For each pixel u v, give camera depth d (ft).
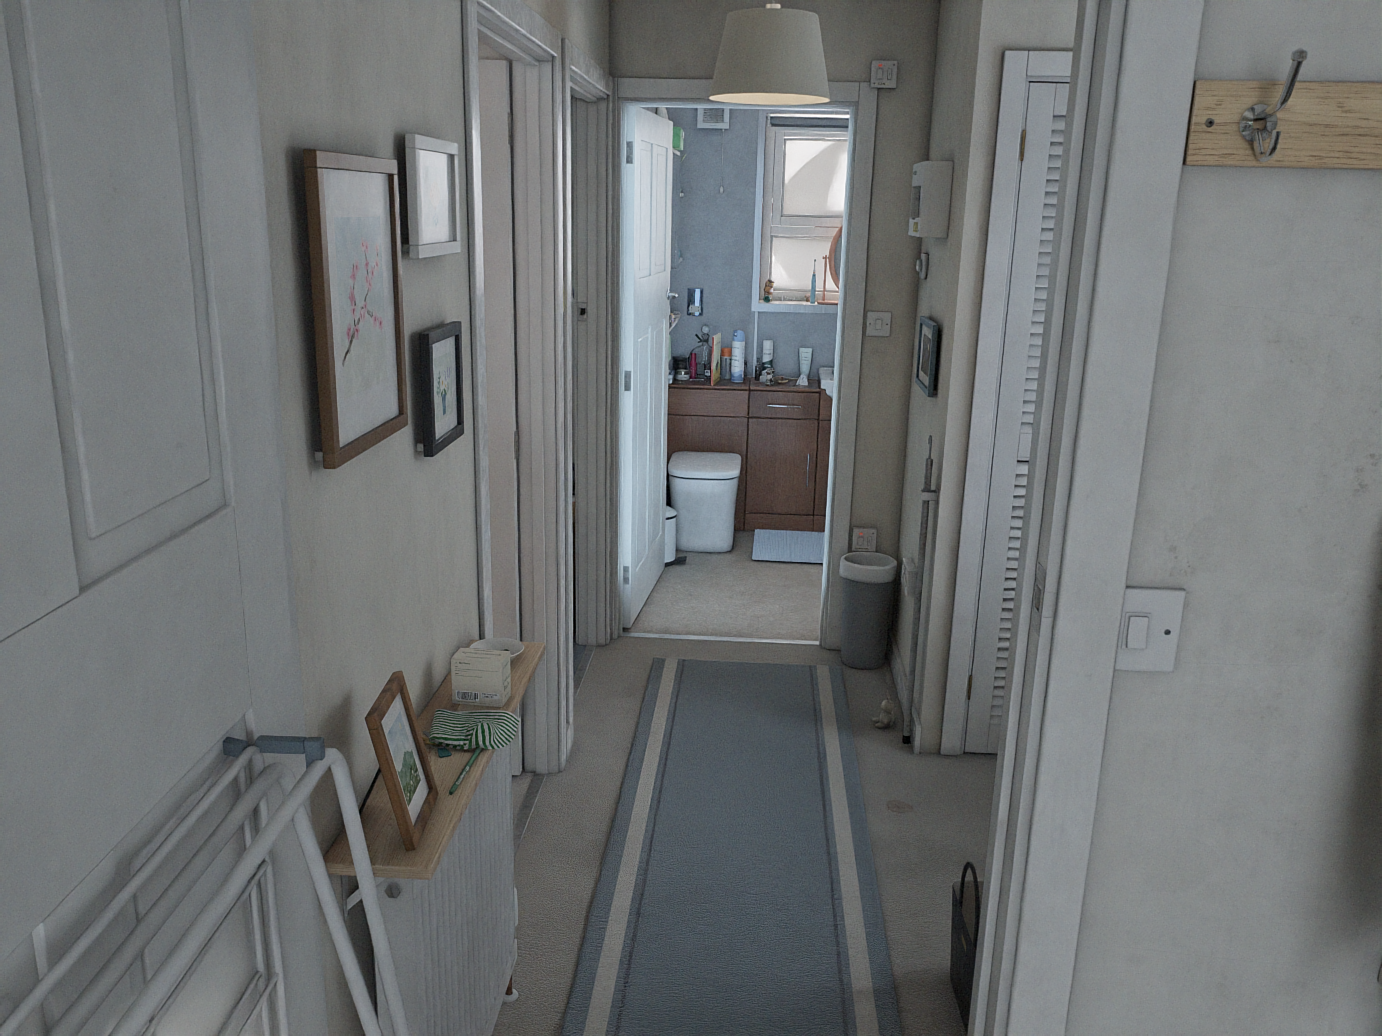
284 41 4.199
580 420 13.512
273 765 3.470
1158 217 3.274
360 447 4.901
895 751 11.678
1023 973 3.978
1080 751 3.738
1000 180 10.081
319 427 4.683
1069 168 3.412
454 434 6.418
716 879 9.345
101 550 2.705
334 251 4.575
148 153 2.832
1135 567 3.605
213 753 3.338
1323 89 3.150
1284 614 3.615
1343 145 3.185
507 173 9.438
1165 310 3.387
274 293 4.199
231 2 3.231
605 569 14.045
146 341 2.853
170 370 2.980
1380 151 3.183
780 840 9.944
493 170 9.438
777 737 11.884
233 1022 3.510
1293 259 3.325
